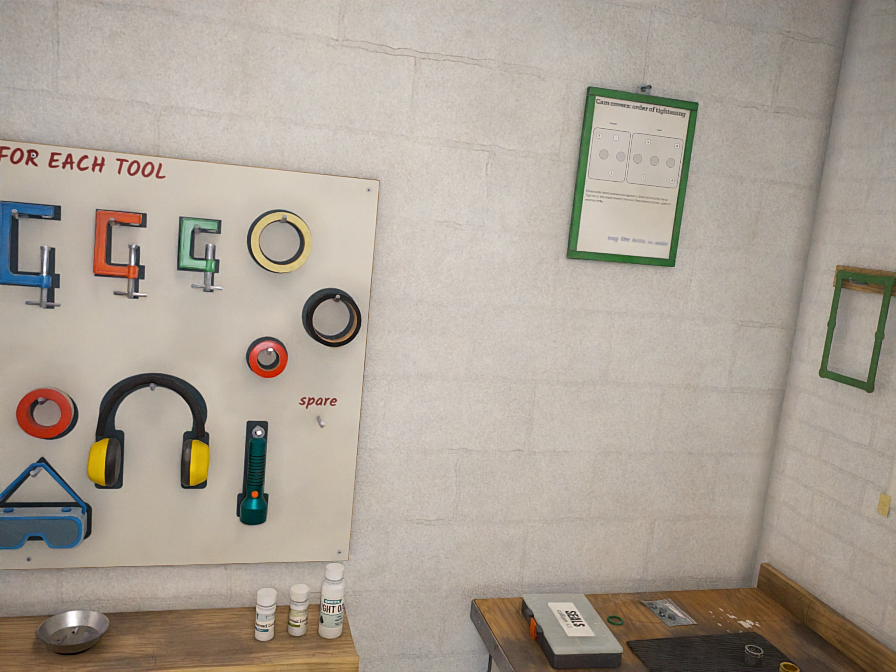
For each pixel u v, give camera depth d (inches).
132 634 53.89
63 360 51.79
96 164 50.15
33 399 50.21
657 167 60.77
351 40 53.55
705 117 61.45
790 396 67.47
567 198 59.71
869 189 60.22
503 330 60.34
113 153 50.29
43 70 49.12
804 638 61.07
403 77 54.90
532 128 57.99
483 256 58.83
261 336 54.85
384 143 55.40
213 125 52.27
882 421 57.89
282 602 59.74
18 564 53.43
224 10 51.17
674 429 65.97
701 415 66.41
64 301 51.14
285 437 56.62
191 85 51.48
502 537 63.62
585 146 58.76
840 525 61.29
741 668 55.61
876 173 59.64
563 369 62.27
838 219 63.16
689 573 69.11
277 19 52.10
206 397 54.64
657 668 54.55
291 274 54.60
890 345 57.55
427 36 54.81
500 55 56.38
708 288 64.33
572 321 61.70
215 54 51.51
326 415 57.11
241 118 52.65
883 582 57.06
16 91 48.95
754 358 66.74
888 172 58.55
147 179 51.09
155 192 51.36
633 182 60.48
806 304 66.17
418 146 56.06
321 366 56.35
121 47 50.01
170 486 55.13
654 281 62.93
